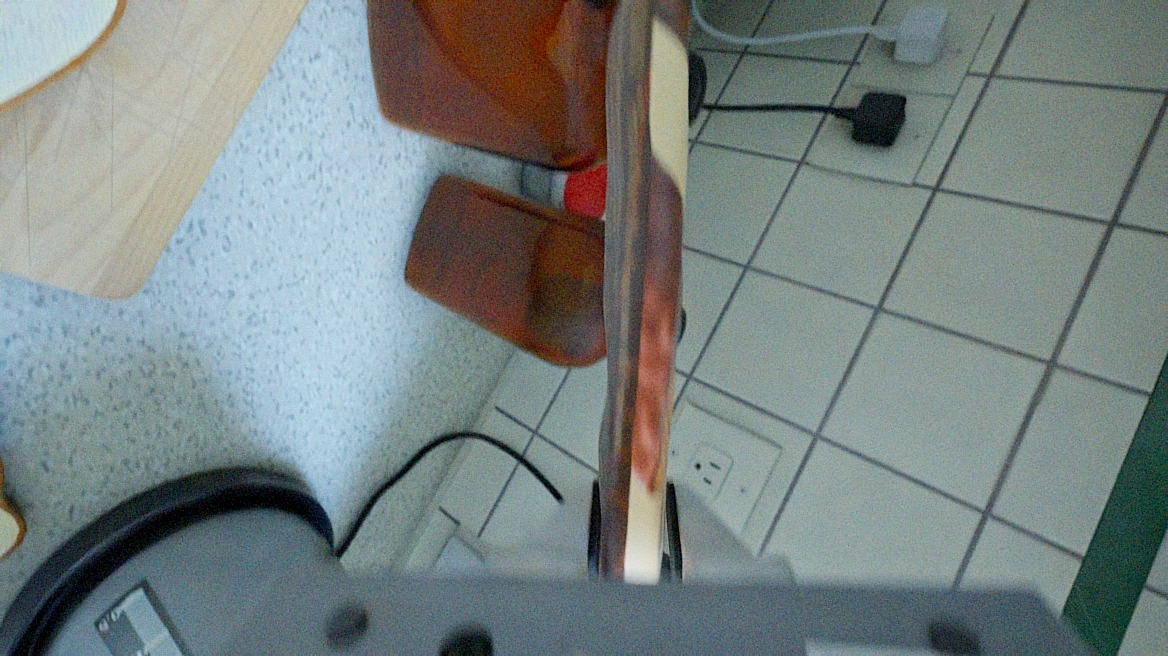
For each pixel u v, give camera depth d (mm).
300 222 344
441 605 93
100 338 286
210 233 308
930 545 360
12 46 208
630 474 118
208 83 269
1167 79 394
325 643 87
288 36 289
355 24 328
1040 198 403
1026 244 397
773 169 506
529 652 84
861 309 430
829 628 85
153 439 323
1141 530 319
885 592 91
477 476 528
